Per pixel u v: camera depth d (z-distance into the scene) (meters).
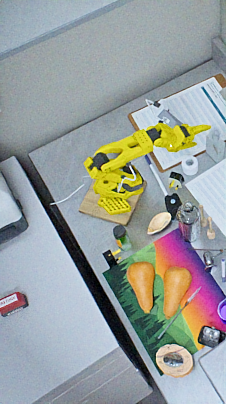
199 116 1.661
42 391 1.267
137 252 1.451
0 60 1.341
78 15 1.379
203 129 1.428
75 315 1.351
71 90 1.561
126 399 1.857
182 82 1.731
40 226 1.469
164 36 1.615
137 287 1.356
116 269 1.428
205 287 1.404
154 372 1.304
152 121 1.652
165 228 1.486
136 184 1.430
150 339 1.341
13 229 1.399
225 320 1.325
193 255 1.446
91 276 2.331
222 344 1.255
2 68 1.366
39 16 1.315
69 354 1.306
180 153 1.597
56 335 1.328
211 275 1.419
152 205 1.520
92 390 1.541
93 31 1.445
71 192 1.541
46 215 1.485
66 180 1.560
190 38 1.688
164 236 1.473
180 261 1.438
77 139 1.628
